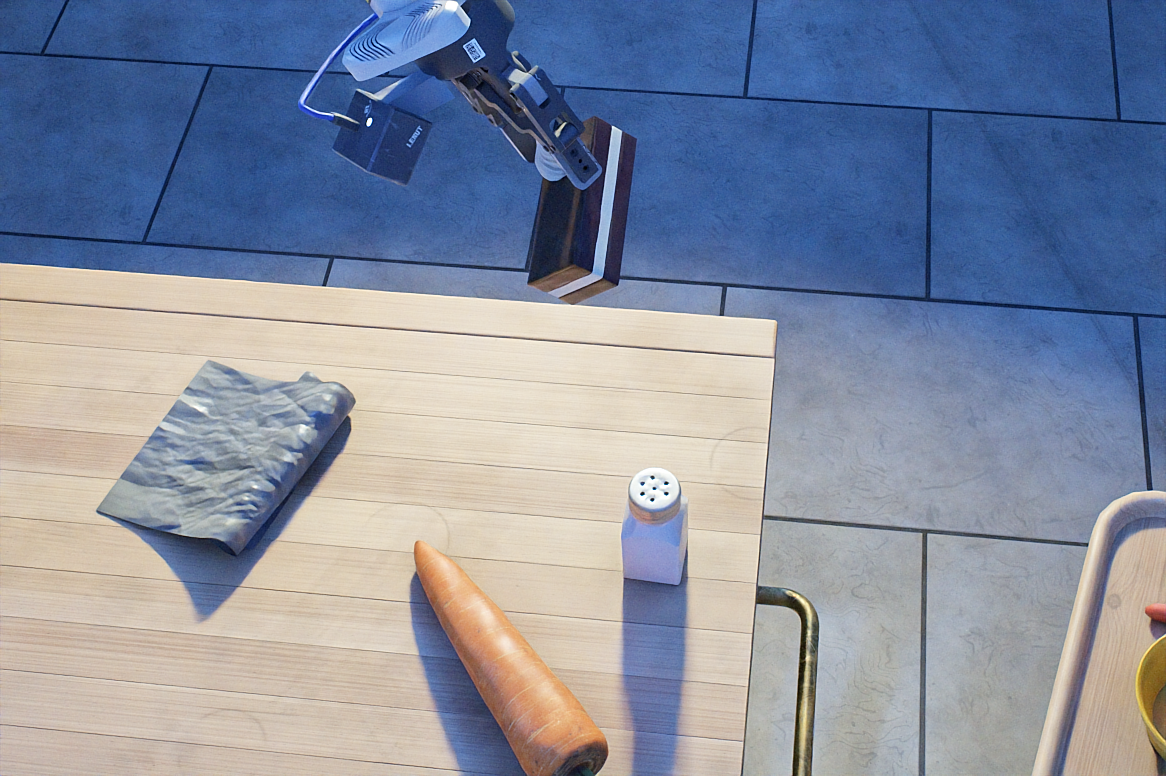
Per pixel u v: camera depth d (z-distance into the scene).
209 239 2.952
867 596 2.483
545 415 1.578
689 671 1.412
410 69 3.202
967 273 2.853
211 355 1.633
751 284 2.853
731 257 2.891
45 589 1.479
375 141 1.237
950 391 2.705
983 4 3.265
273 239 2.948
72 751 1.385
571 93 3.149
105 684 1.421
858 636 2.443
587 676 1.412
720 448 1.549
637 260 2.893
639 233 2.931
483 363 1.617
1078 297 2.814
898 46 3.200
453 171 3.035
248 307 1.669
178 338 1.647
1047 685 2.386
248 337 1.645
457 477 1.538
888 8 3.267
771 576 2.508
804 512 2.574
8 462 1.563
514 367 1.613
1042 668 2.403
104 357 1.636
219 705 1.406
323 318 1.657
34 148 3.103
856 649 2.430
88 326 1.660
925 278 2.850
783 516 2.571
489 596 1.462
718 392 1.588
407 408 1.587
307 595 1.468
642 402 1.583
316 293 1.677
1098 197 2.951
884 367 2.738
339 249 2.929
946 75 3.148
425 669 1.421
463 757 1.371
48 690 1.419
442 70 1.255
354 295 1.674
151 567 1.490
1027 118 3.074
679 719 1.386
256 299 1.675
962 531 2.546
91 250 2.946
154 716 1.402
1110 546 1.649
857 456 2.634
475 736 1.382
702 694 1.399
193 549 1.500
